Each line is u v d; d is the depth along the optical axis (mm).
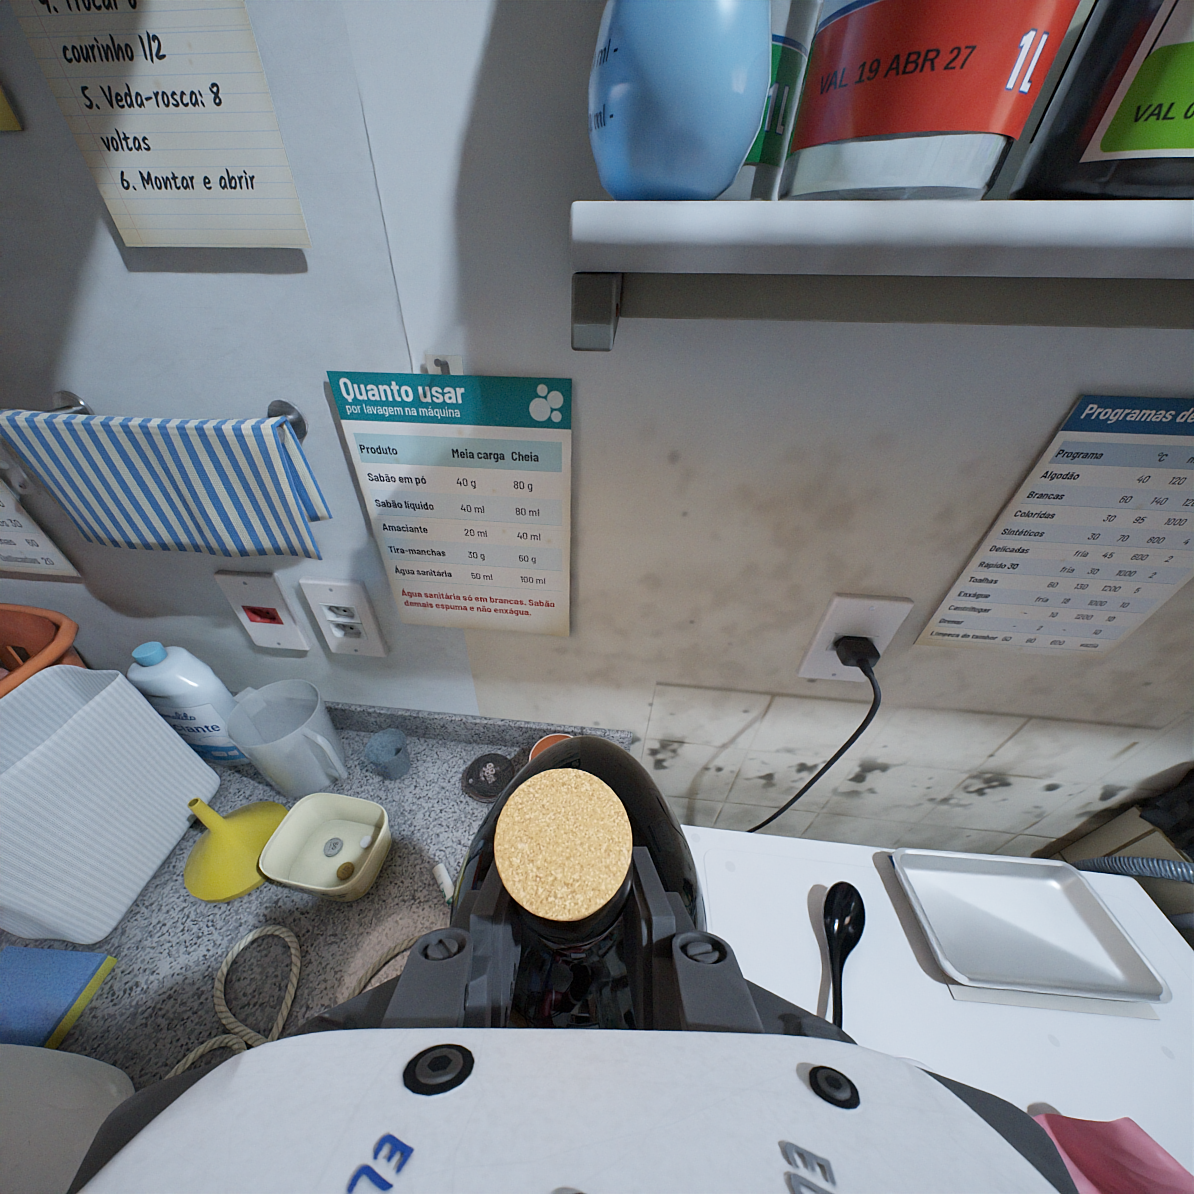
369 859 499
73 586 577
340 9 249
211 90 270
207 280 341
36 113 291
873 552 419
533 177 283
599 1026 134
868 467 371
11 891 399
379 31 252
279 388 386
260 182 295
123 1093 379
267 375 380
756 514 409
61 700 509
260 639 585
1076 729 533
